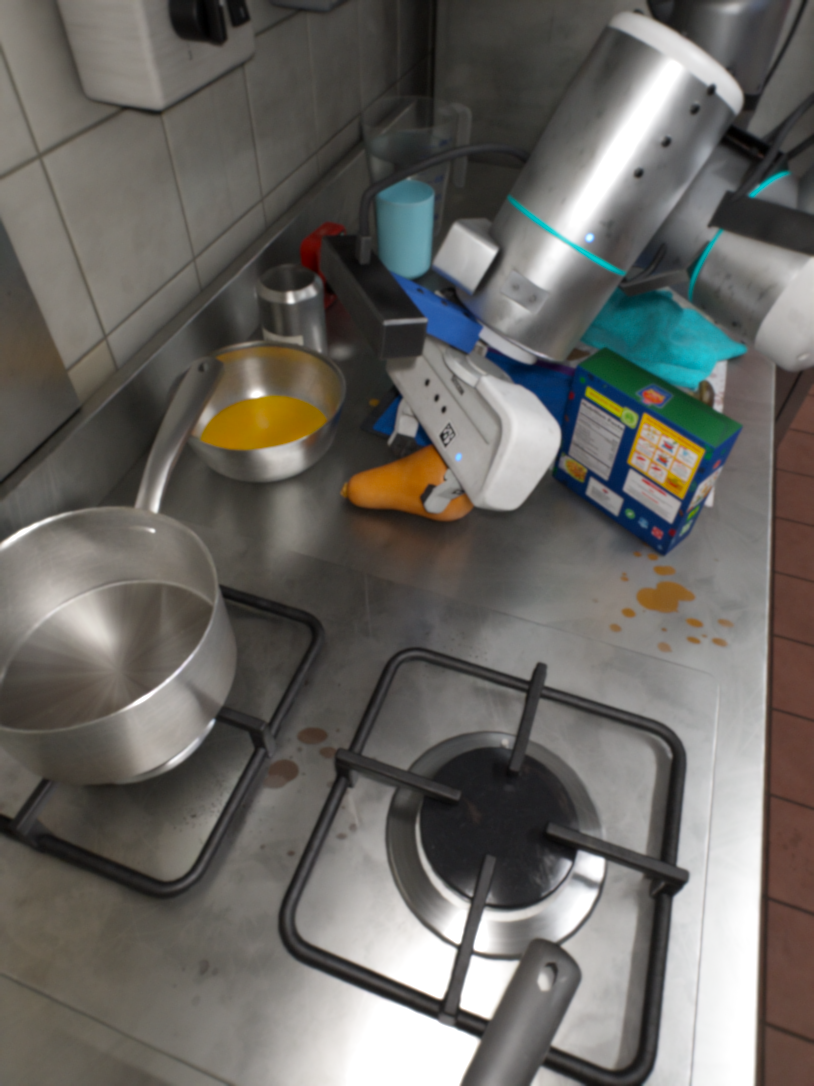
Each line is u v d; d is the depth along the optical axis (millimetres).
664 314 765
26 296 518
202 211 703
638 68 399
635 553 607
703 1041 381
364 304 432
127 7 464
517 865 409
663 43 390
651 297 785
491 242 463
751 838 451
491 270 474
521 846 416
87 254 573
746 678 528
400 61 1069
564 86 1053
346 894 422
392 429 707
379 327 416
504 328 479
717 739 496
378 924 411
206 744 483
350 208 987
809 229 435
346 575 581
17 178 493
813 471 1993
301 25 783
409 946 404
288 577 579
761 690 521
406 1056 371
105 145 560
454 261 472
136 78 497
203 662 407
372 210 1035
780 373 1259
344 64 903
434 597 567
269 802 457
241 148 739
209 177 699
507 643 539
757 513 640
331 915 414
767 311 458
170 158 640
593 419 580
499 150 452
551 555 605
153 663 470
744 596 578
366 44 948
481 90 1095
